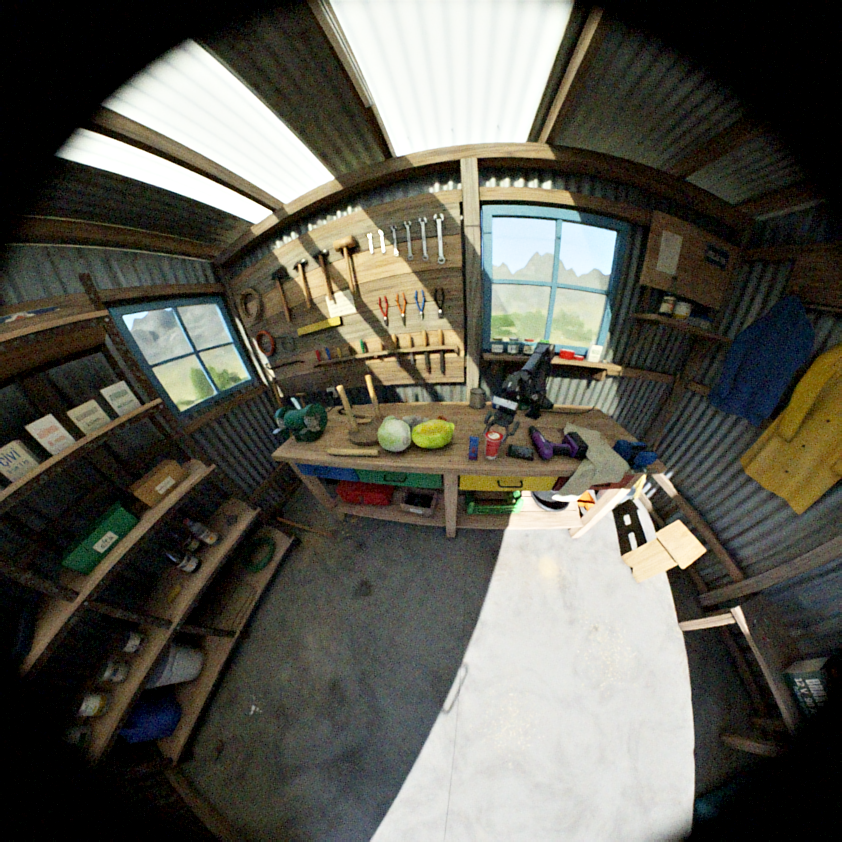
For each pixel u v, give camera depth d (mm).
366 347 1064
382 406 1248
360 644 707
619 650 482
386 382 1210
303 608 840
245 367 1141
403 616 842
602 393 1066
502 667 580
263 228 570
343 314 936
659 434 943
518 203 500
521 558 1061
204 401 853
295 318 959
